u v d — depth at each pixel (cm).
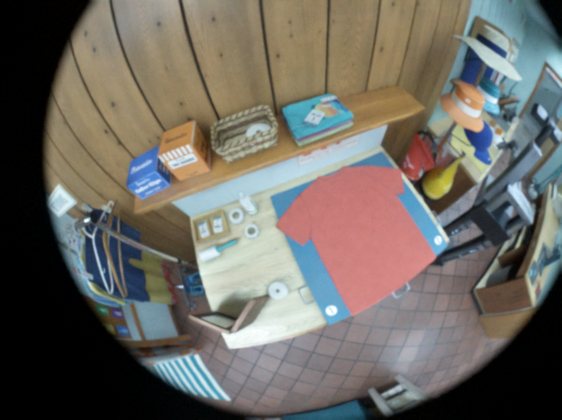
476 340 59.4
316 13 44.3
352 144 100.6
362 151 112.2
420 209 86.1
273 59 50.9
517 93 176.5
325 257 73.4
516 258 85.4
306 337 103.5
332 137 59.8
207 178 49.9
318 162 99.6
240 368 72.0
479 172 105.7
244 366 74.8
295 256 73.9
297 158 88.6
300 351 93.4
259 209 89.8
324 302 60.8
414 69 79.6
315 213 86.5
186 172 47.6
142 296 39.2
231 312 56.1
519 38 105.1
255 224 84.8
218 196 83.5
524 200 52.4
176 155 41.6
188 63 38.8
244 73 50.1
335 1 42.7
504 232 63.5
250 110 56.0
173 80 39.6
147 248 42.9
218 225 81.2
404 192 92.8
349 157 110.3
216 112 55.7
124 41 22.0
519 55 137.6
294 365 82.3
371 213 85.9
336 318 55.8
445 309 104.1
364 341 98.1
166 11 24.7
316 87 66.1
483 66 53.1
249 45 44.2
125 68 27.2
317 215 85.9
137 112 38.3
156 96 39.4
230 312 56.0
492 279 94.1
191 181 49.0
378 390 52.0
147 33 25.5
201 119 53.8
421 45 68.5
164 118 45.7
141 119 40.6
